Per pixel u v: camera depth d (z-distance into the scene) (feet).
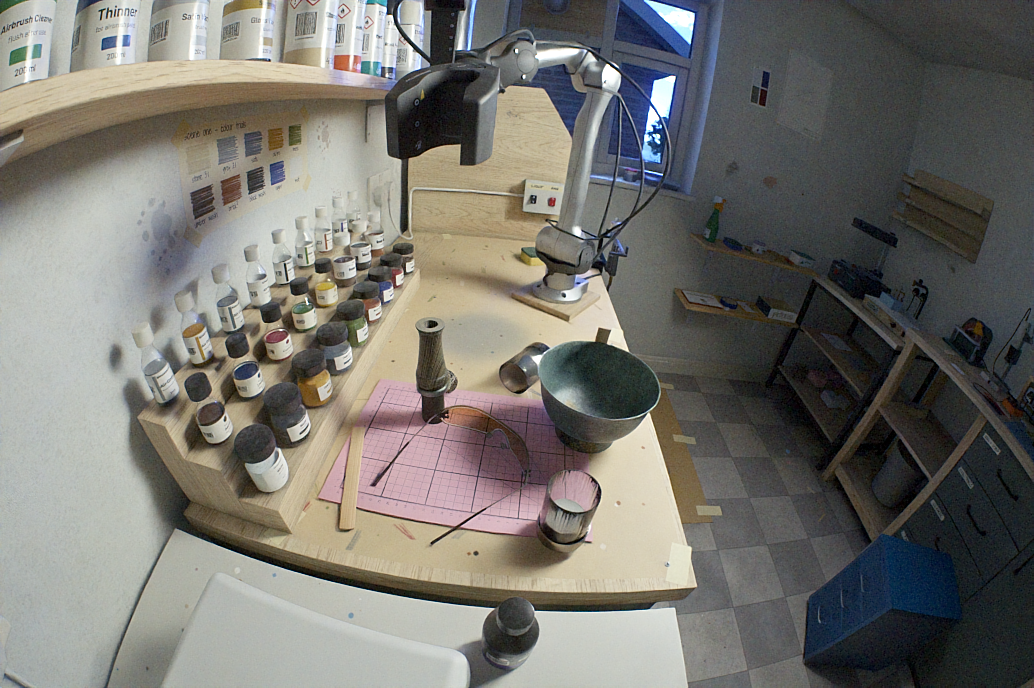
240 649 0.520
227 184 1.216
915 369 4.773
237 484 1.021
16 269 0.348
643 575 1.150
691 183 5.412
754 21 3.726
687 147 5.512
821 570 3.820
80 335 0.621
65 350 0.564
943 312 4.113
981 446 2.281
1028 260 2.145
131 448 0.846
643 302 6.595
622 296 6.546
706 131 4.888
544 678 0.852
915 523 3.080
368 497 1.284
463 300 2.612
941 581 2.000
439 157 3.365
